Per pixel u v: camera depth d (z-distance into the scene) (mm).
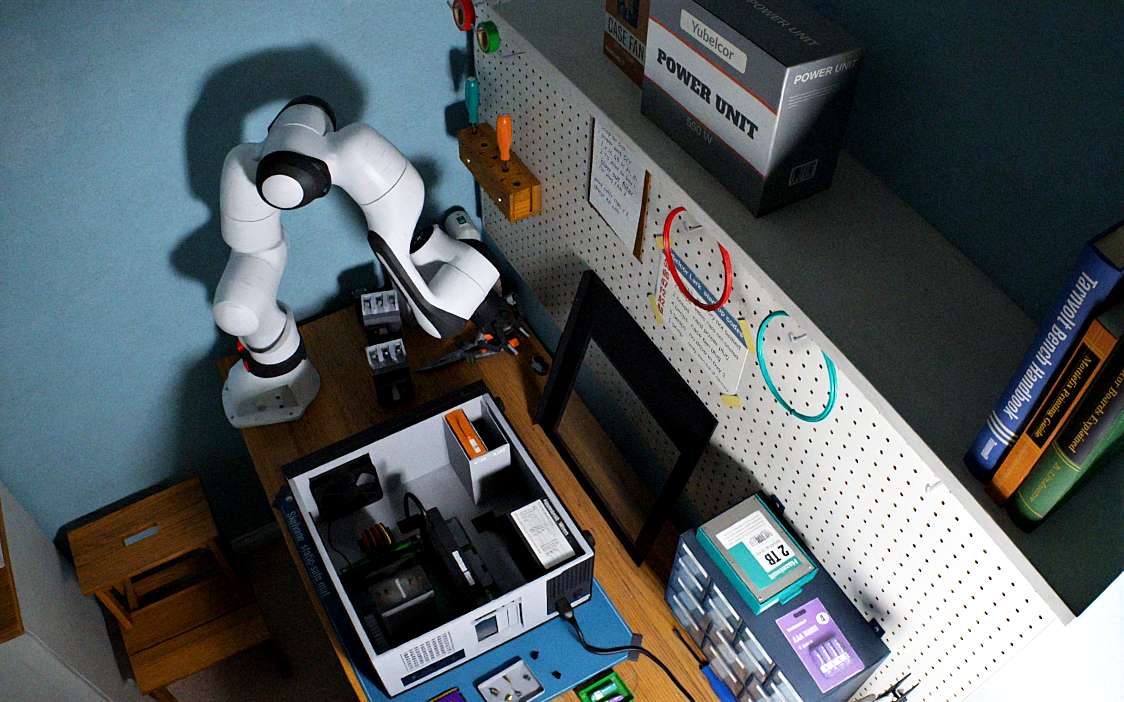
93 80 1294
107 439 1854
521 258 1863
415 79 1704
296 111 1343
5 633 1405
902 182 857
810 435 1147
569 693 1444
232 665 2208
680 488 1470
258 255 1542
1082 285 493
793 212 839
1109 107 603
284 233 1614
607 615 1542
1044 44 635
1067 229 692
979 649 971
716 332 1262
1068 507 633
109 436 1852
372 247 1449
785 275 782
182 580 2346
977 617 956
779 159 781
